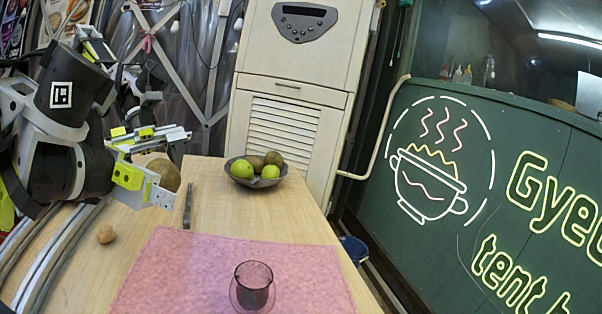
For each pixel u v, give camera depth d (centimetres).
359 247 149.5
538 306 39.2
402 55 128.7
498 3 129.3
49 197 9.3
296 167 111.5
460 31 165.7
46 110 8.0
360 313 37.2
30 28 54.6
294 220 64.7
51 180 9.5
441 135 101.7
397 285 118.9
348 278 46.3
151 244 40.5
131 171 17.5
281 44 95.5
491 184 72.1
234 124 112.3
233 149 116.5
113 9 174.0
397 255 122.8
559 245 39.2
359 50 88.9
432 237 100.3
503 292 56.4
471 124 84.3
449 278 84.7
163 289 31.5
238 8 232.5
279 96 103.3
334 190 193.6
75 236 30.4
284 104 104.7
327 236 60.4
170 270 36.2
